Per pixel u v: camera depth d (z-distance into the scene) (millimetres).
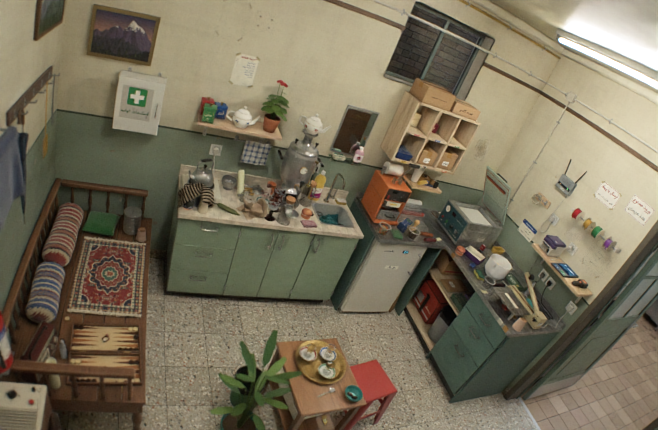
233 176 3053
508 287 3098
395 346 3516
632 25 1211
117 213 2941
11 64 1404
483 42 3107
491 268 3202
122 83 2269
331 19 2566
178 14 2254
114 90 2400
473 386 3097
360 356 3277
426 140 3118
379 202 3217
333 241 3141
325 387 2246
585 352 3262
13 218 1767
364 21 2636
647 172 2509
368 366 2663
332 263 3285
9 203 1455
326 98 2916
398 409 2948
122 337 2123
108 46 2208
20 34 1421
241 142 2926
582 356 3304
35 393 1417
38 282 2007
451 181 3790
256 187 3103
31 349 1628
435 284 3834
